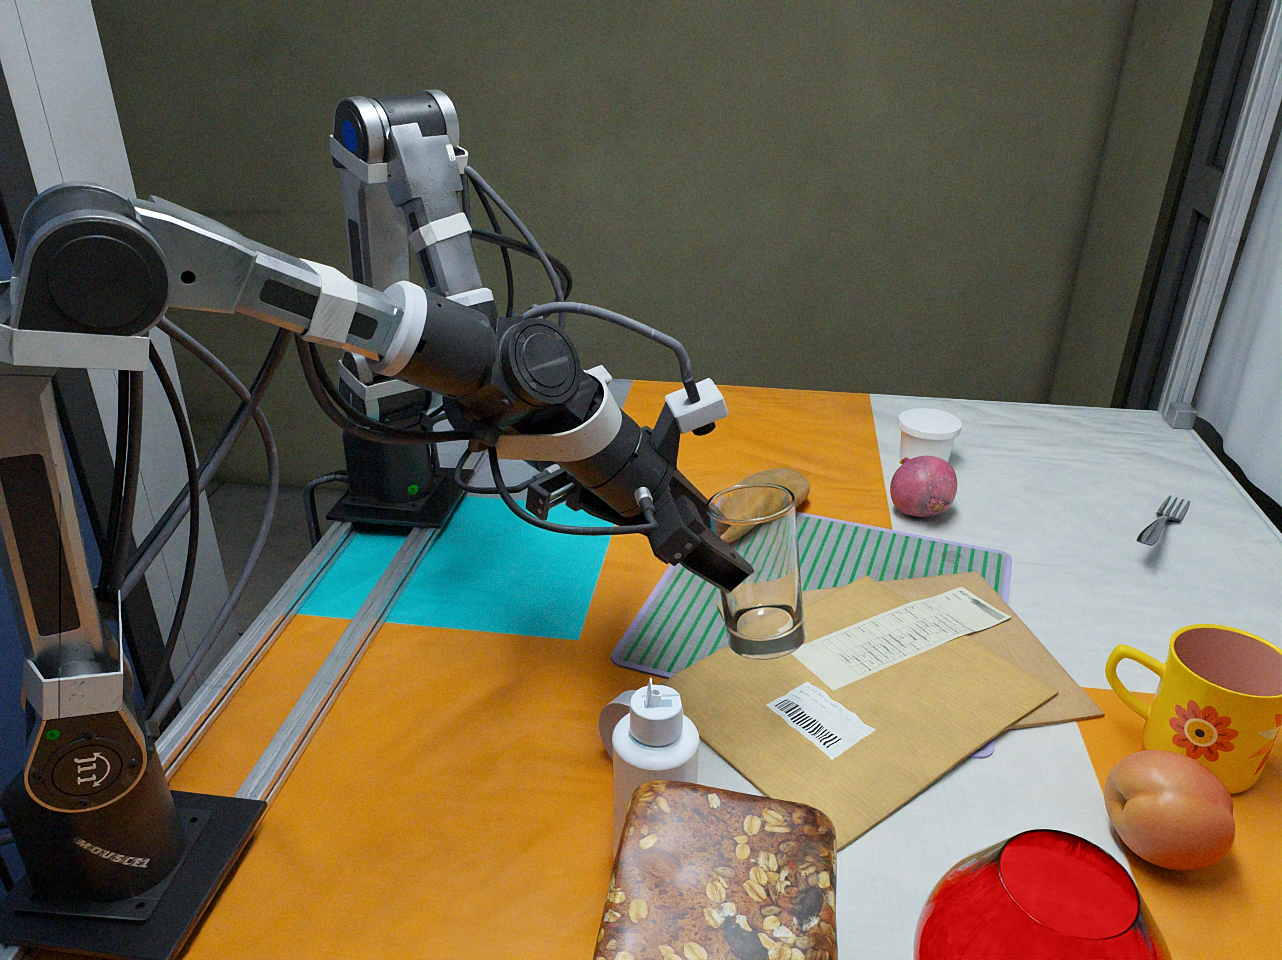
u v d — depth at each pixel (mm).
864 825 712
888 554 1039
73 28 1057
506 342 611
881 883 673
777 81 2188
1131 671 874
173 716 1320
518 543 1060
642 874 524
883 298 2384
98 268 458
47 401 491
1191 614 951
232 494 2844
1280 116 1351
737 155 2274
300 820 719
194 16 2294
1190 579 1005
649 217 2369
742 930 500
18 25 981
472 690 847
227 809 694
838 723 799
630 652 891
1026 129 2164
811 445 1276
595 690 848
